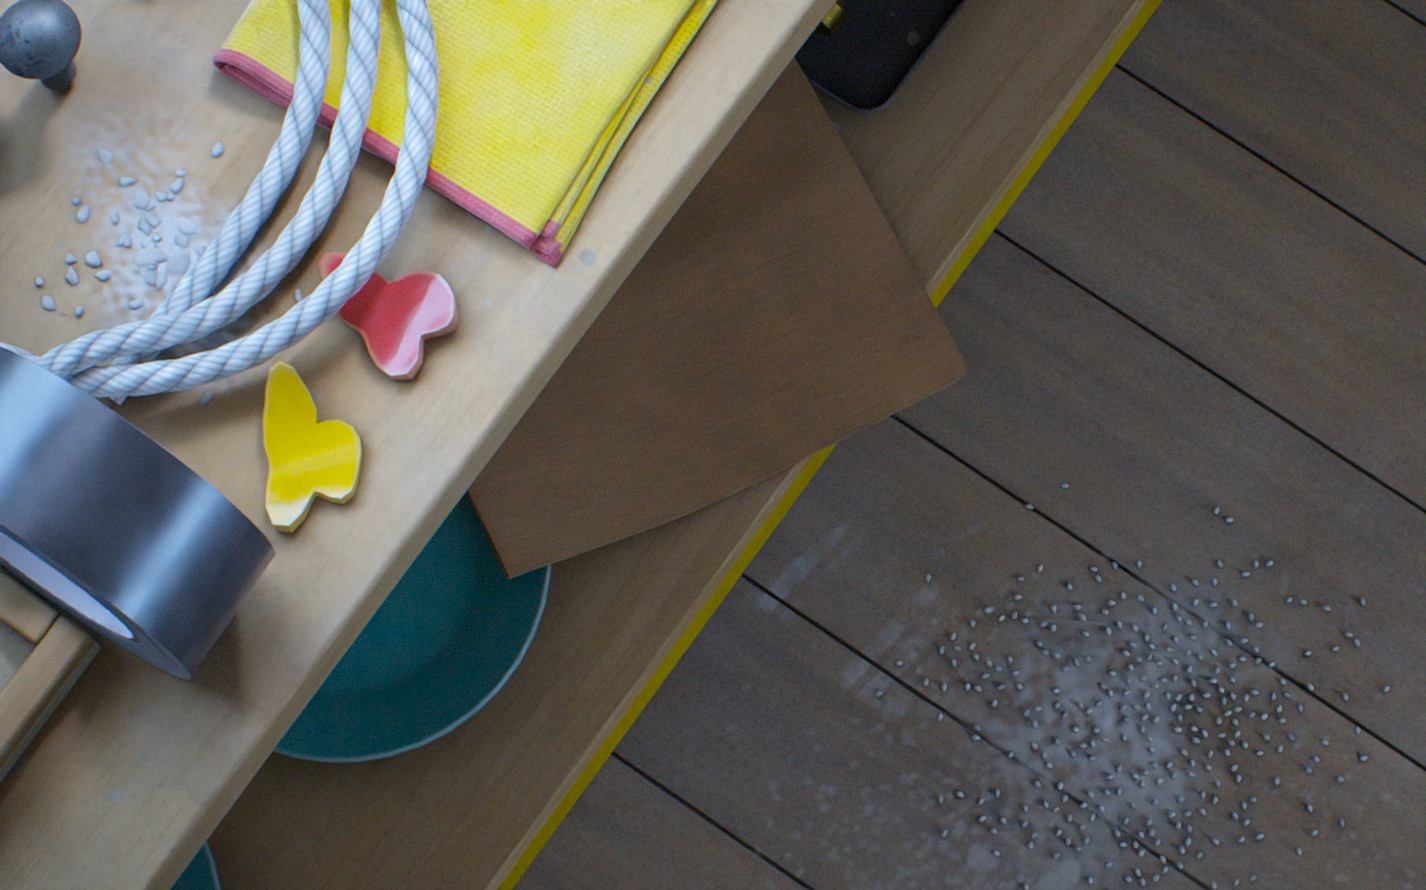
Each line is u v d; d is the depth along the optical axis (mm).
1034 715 2234
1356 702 2236
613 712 2029
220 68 1493
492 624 2020
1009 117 2112
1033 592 2252
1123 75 2332
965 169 2104
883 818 2219
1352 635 2243
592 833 2216
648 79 1491
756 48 1498
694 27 1497
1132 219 2309
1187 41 2338
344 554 1447
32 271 1475
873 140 2108
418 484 1454
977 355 2288
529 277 1475
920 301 2080
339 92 1485
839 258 2084
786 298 2081
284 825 2013
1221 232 2307
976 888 2209
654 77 1491
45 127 1490
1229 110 2327
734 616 2248
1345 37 2339
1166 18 2342
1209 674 2240
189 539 1345
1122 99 2328
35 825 1421
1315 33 2339
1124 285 2299
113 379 1441
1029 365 2286
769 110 2093
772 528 2119
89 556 1327
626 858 2213
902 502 2265
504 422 1469
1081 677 2239
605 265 1476
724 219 2088
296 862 2008
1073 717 2234
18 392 1337
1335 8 2343
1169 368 2286
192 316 1451
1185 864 2212
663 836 2216
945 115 2112
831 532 2261
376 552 1448
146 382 1442
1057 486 2268
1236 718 2233
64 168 1486
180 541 1343
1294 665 2241
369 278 1467
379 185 1484
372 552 1448
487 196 1475
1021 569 2255
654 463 2051
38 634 1421
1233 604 2248
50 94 1494
